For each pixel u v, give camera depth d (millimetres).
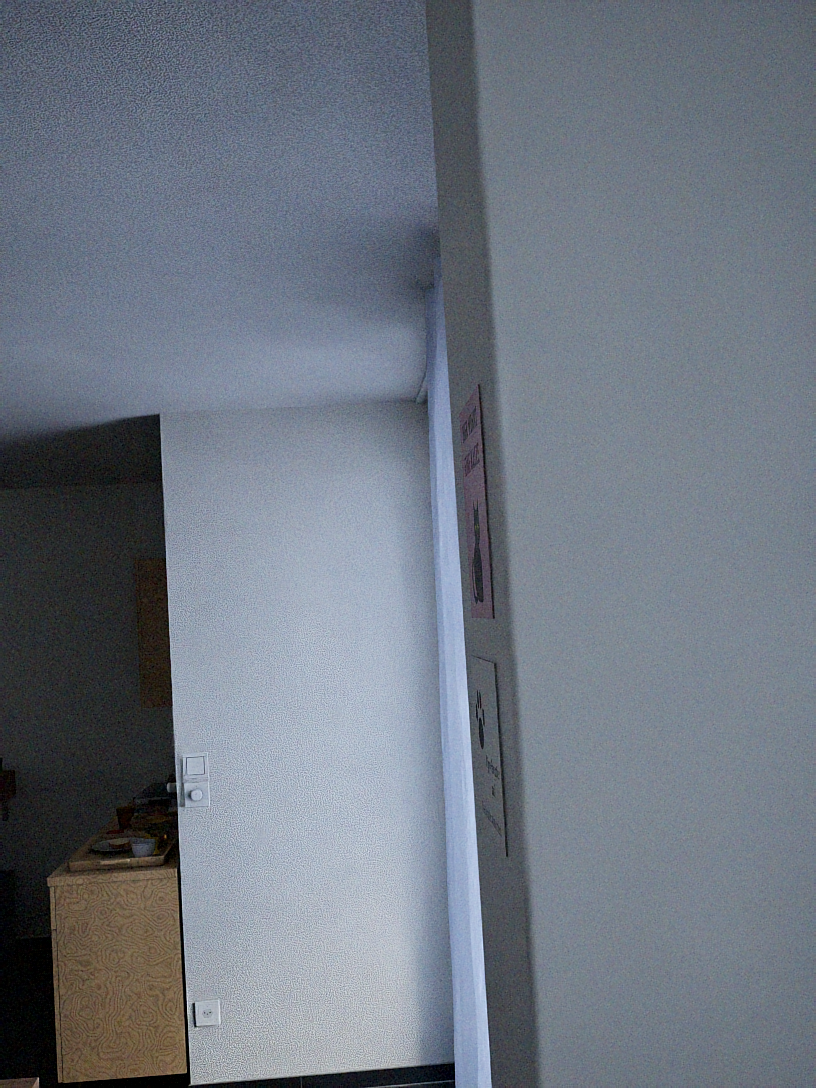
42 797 5518
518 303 446
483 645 513
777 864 437
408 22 1336
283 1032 3671
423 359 3194
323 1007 3685
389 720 3764
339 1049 3680
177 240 2064
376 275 2357
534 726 435
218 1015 3652
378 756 3754
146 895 3671
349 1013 3690
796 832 439
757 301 453
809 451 450
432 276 2388
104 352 2887
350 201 1918
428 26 603
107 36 1326
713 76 458
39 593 5585
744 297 452
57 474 5163
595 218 450
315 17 1313
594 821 434
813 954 436
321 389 3541
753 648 443
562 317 447
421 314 2696
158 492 5659
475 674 541
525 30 454
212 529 3768
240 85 1472
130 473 5280
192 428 3787
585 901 431
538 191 449
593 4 457
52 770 5531
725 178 455
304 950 3694
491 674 483
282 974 3684
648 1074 428
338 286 2421
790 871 438
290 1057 3667
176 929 3670
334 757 3744
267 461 3796
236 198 1873
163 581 4740
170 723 5585
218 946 3676
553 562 440
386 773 3752
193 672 3732
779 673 443
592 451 444
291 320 2681
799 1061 433
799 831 439
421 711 3774
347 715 3756
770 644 443
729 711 440
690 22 459
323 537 3792
